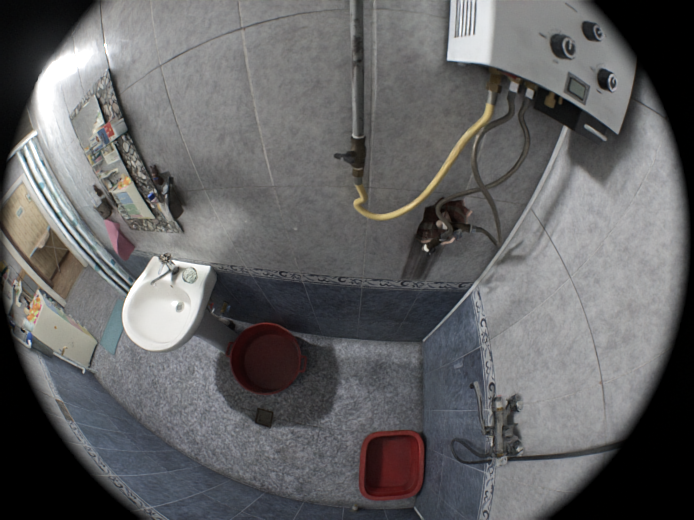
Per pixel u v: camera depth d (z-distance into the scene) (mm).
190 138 431
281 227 652
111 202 631
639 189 106
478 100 310
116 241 771
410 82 316
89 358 945
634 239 126
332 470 803
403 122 379
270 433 970
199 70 300
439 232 654
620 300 146
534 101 268
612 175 168
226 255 818
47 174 417
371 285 848
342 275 814
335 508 577
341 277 827
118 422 538
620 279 154
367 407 1108
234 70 311
